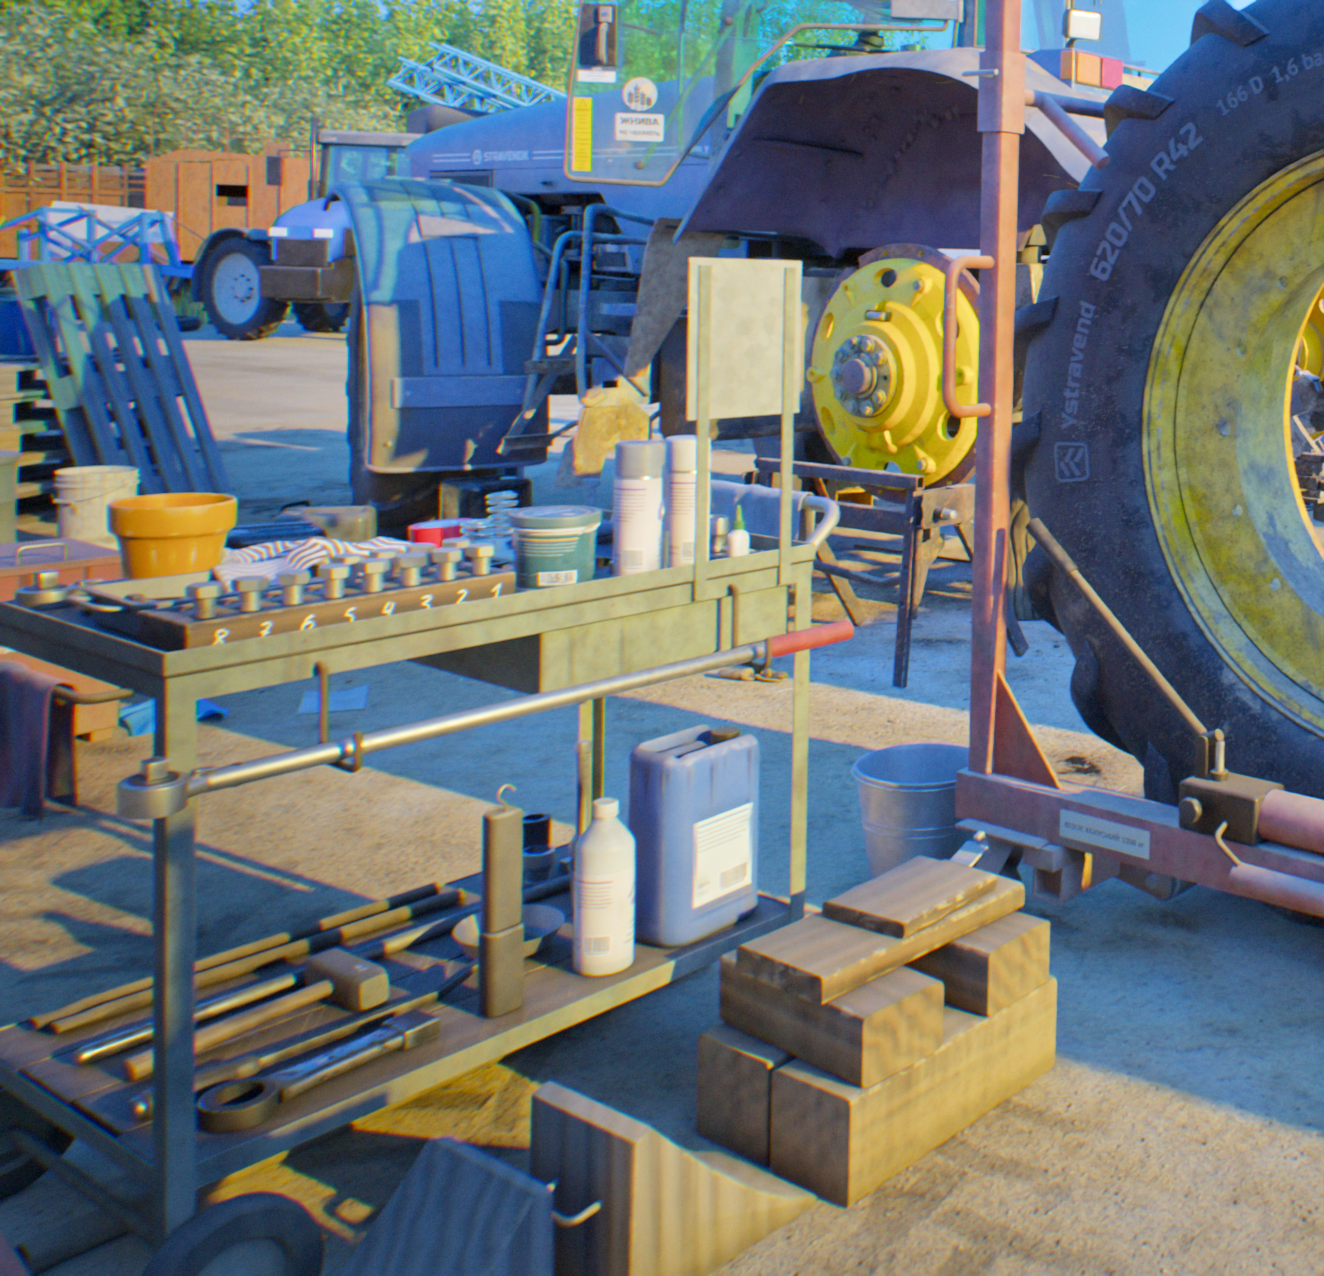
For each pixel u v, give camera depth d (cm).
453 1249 170.7
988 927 240.4
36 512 723.0
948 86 577.3
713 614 233.1
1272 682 290.4
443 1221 173.6
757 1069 218.3
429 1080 196.5
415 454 610.2
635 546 223.4
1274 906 287.3
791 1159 214.1
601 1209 186.7
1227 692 291.4
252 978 218.7
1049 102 303.9
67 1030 201.2
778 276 237.8
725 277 229.3
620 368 606.8
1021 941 238.2
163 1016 170.4
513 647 212.5
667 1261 188.4
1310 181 286.7
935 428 494.5
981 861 295.9
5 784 177.4
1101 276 302.0
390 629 189.0
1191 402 304.2
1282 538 324.6
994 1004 233.1
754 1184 204.6
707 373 226.8
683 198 686.2
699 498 226.6
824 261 691.0
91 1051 194.5
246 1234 173.4
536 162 743.8
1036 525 292.8
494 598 200.4
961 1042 227.2
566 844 272.2
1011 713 296.9
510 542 246.1
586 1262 188.1
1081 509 306.3
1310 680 291.6
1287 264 291.8
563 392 730.2
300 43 4319.1
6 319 764.8
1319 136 278.0
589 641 215.3
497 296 635.2
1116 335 302.0
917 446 498.6
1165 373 301.6
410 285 616.9
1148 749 299.3
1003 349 296.1
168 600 193.4
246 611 178.6
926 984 220.6
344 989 210.1
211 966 219.8
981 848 287.5
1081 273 304.6
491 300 632.9
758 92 532.2
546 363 628.9
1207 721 292.6
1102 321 303.0
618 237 655.9
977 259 290.9
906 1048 217.0
